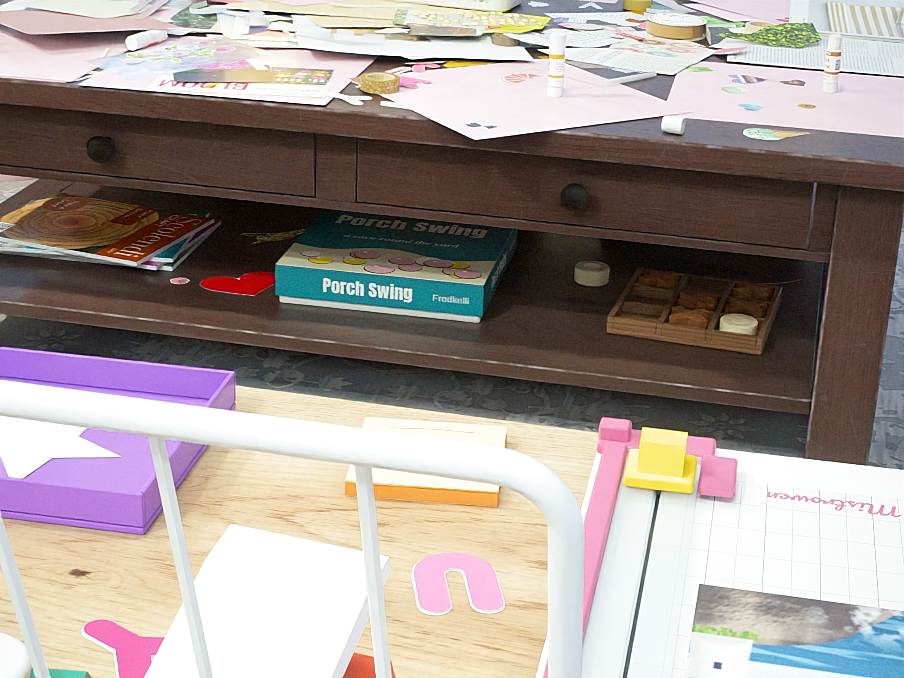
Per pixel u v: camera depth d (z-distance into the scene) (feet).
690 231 6.429
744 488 2.745
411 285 7.195
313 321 7.169
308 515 2.694
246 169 6.758
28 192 8.679
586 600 2.348
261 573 1.953
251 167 6.750
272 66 7.024
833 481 2.780
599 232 6.518
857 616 2.387
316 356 7.909
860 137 6.326
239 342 7.072
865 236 6.257
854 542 2.589
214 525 2.653
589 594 2.365
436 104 6.535
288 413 3.045
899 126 6.491
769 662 2.271
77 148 6.897
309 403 3.088
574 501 0.879
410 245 7.562
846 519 2.657
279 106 6.480
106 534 2.614
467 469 0.871
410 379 7.700
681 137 6.232
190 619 1.022
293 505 2.723
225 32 7.457
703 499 2.704
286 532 2.640
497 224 6.602
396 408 3.081
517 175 6.506
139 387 3.071
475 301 7.165
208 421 0.899
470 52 7.307
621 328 7.129
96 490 2.598
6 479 2.620
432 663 2.314
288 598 1.924
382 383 7.648
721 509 2.675
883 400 7.662
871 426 6.525
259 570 1.956
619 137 6.220
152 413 0.905
